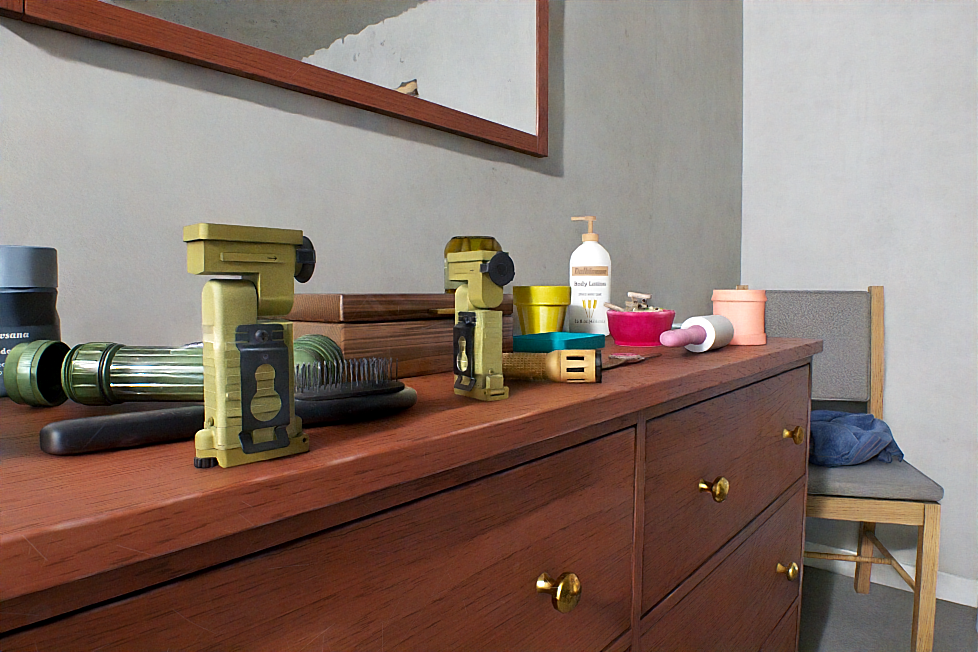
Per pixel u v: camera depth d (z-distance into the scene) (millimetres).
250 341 302
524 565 466
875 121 1841
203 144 718
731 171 2037
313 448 336
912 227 1791
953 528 1746
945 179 1729
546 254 1251
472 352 497
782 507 1014
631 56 1492
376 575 356
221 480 277
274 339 313
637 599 613
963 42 1679
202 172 718
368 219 908
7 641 220
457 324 508
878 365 1760
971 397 1708
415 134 971
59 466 294
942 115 1725
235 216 752
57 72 600
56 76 599
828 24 1913
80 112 618
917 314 1792
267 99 777
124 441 324
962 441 1726
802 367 1073
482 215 1099
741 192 2118
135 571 254
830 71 1918
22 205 583
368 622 353
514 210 1167
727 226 2025
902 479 1402
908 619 1656
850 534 1934
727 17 1975
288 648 313
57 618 235
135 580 254
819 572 1964
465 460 387
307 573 320
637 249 1547
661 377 619
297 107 810
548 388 548
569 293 1051
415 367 619
